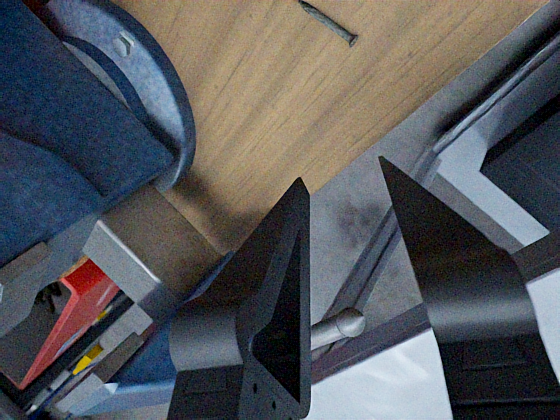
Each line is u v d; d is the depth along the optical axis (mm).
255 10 264
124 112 315
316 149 295
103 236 299
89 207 262
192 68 313
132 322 3010
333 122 277
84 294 634
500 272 87
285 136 303
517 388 80
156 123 334
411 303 1576
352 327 248
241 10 269
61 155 268
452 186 1250
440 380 392
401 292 1572
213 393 104
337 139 282
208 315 109
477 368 85
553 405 78
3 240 229
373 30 235
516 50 995
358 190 1425
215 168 358
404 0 219
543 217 909
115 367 224
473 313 87
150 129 338
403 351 396
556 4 918
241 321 107
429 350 378
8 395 1888
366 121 265
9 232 232
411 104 246
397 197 129
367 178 1382
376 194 1397
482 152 1003
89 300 743
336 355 521
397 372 417
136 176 296
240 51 285
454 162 1050
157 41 317
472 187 1061
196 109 333
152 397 273
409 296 1563
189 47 305
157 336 249
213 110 325
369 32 236
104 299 958
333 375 477
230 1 269
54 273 319
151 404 318
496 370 84
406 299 1578
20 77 286
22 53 295
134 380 232
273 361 140
